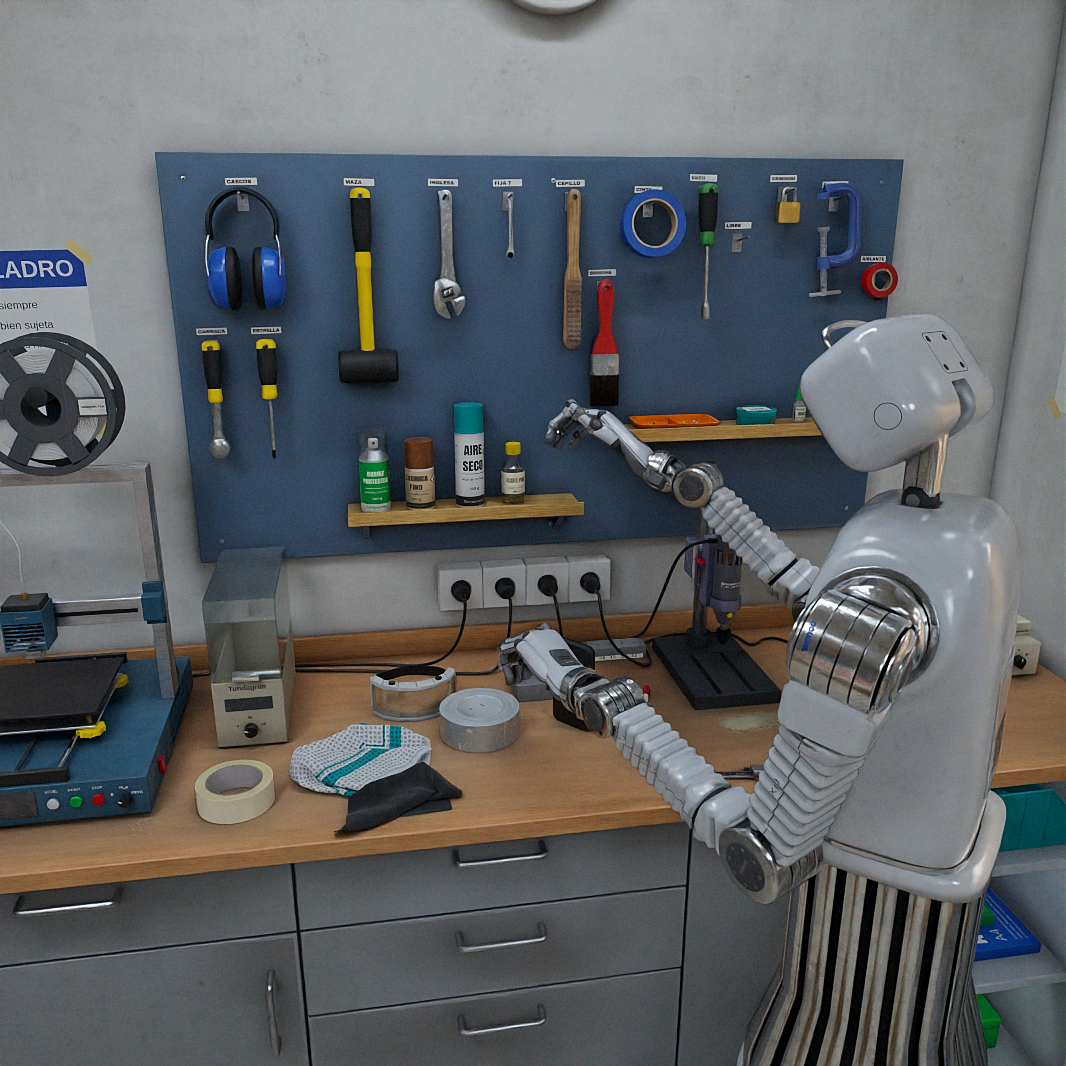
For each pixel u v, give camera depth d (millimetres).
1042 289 1859
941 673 930
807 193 1754
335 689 1777
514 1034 1567
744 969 1608
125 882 1360
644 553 1954
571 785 1480
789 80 1716
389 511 1698
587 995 1568
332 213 1626
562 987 1553
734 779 1496
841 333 1849
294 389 1705
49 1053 1425
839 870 1087
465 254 1684
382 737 1572
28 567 1751
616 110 1681
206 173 1574
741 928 1580
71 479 1460
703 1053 1651
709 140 1724
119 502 1743
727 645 1901
